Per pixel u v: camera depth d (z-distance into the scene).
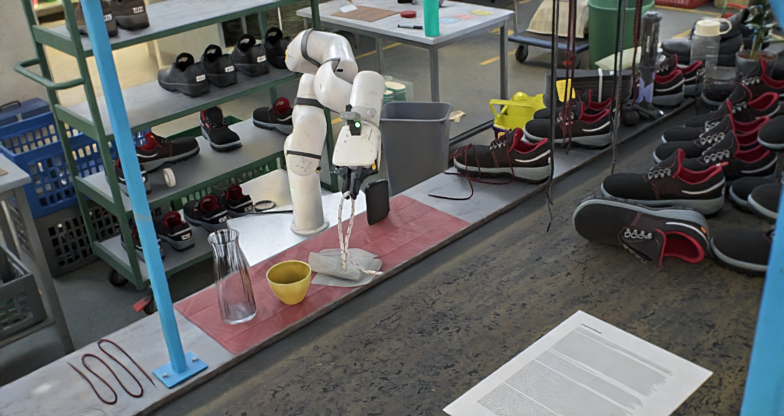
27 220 2.574
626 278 1.749
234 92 2.971
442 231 1.998
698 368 1.466
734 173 2.027
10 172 2.542
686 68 2.708
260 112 3.424
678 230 1.763
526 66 5.498
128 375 1.578
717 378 1.438
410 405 1.437
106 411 1.486
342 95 1.828
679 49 2.999
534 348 1.555
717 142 2.120
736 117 2.320
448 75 5.453
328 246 1.975
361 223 2.069
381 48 4.750
